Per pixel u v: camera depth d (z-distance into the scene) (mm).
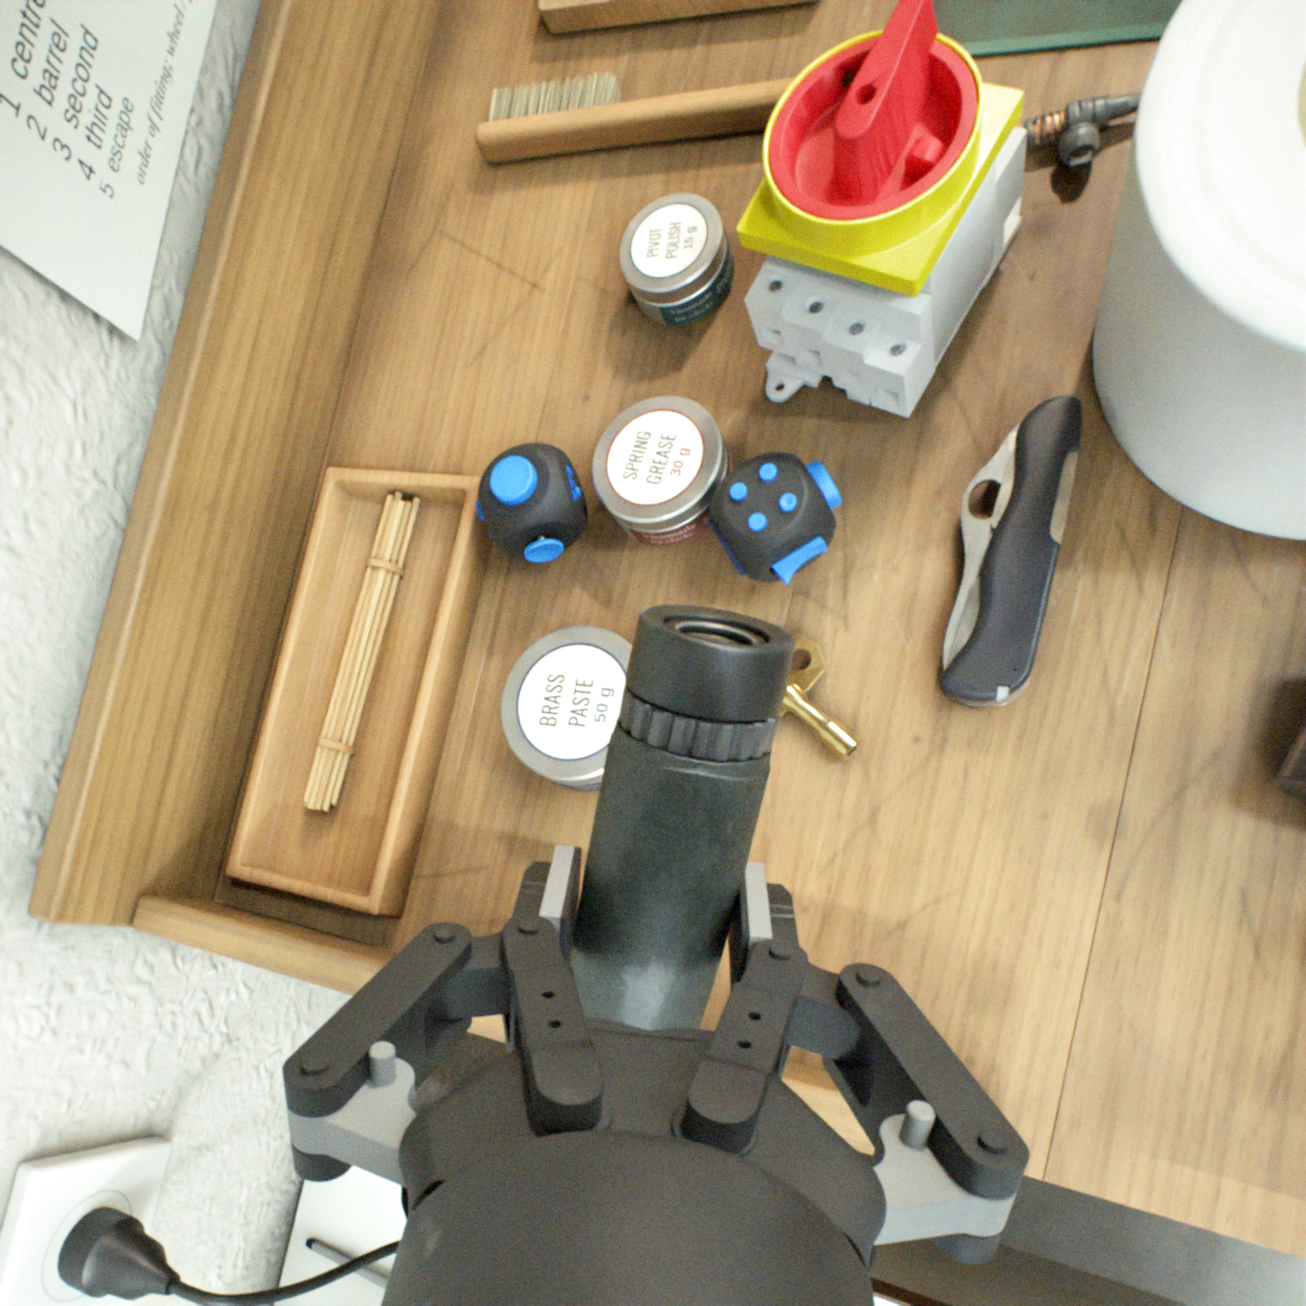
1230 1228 321
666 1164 142
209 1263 578
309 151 446
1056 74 388
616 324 445
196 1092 540
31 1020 435
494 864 433
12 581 387
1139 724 349
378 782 454
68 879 405
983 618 358
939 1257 740
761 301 369
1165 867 341
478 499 435
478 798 440
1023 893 356
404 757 431
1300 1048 321
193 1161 549
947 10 406
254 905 476
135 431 424
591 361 447
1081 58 386
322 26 439
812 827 386
